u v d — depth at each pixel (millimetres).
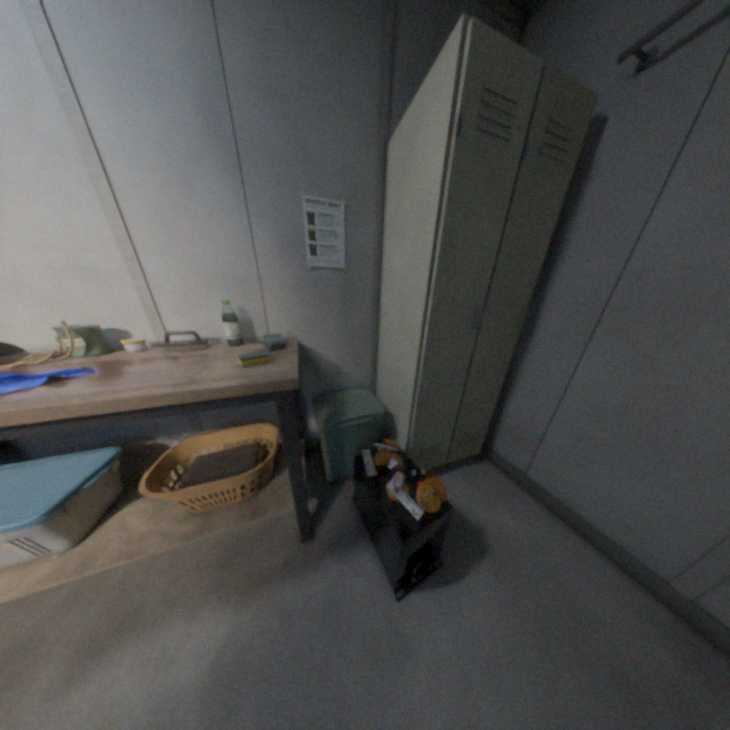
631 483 727
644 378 674
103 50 577
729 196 515
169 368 594
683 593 642
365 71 776
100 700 511
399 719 490
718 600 588
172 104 653
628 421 718
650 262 639
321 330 1097
